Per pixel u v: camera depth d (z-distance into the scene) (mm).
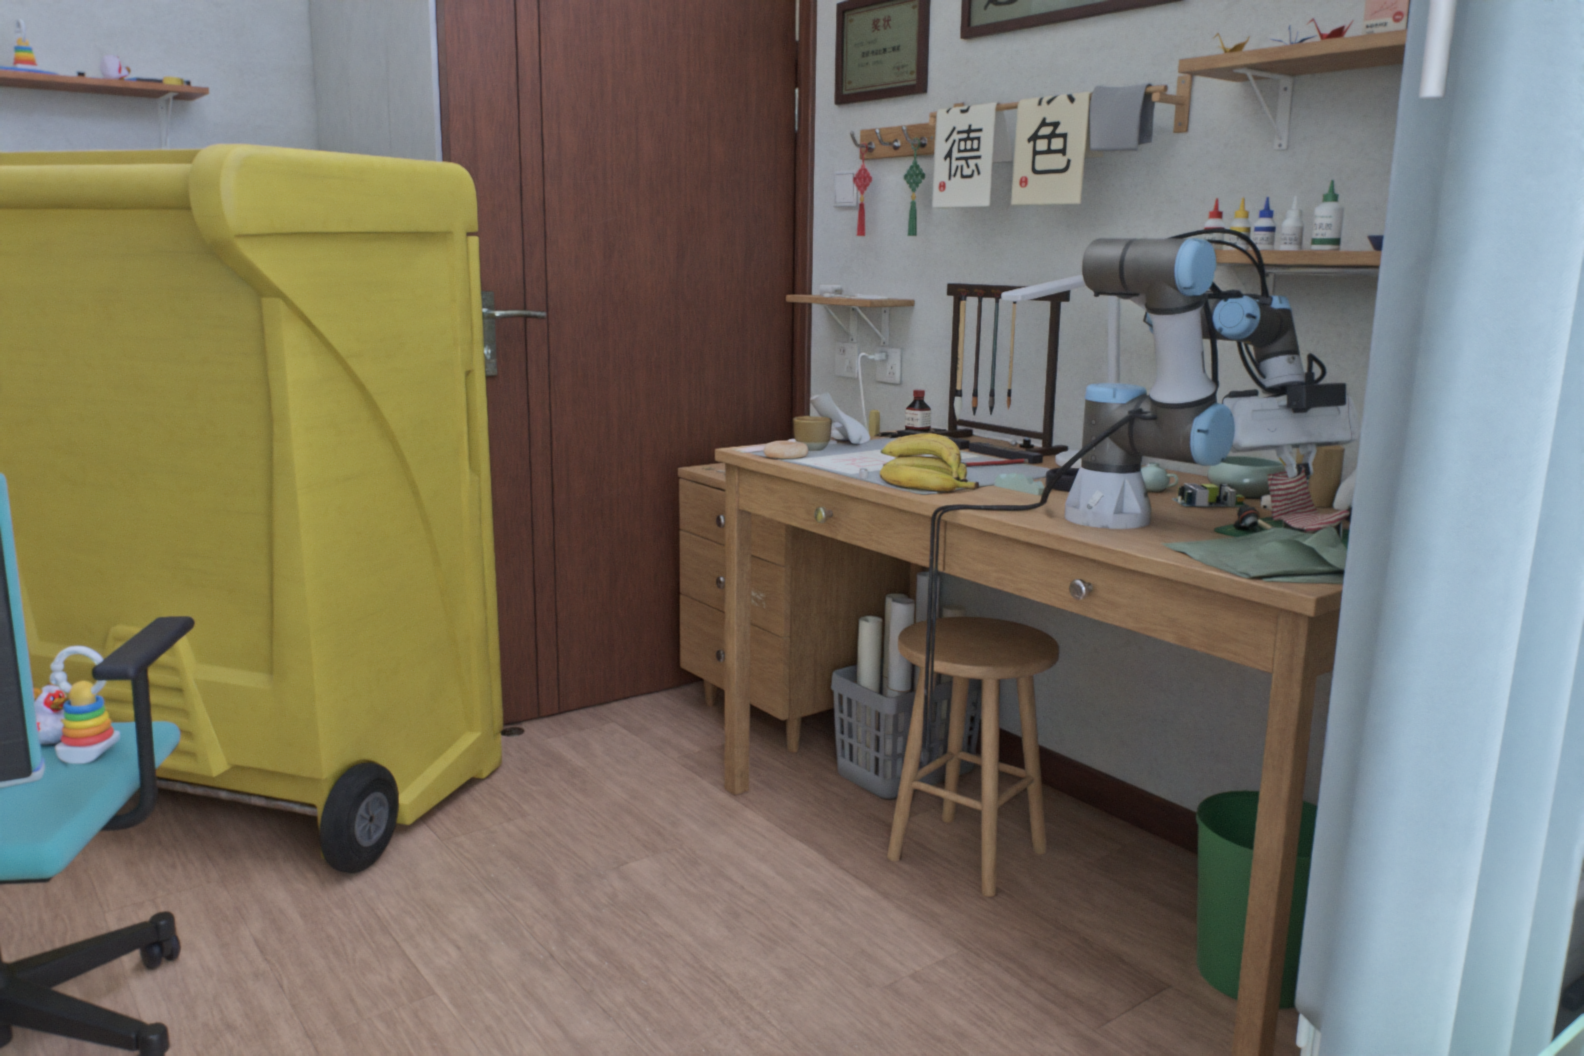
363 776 2204
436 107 3500
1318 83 1982
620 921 2085
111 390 2124
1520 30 744
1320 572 1531
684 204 2936
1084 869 2283
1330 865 984
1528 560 786
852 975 1938
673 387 3013
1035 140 2352
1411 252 870
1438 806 839
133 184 1861
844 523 2167
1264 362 1794
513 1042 1764
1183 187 2207
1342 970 900
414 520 2351
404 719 2371
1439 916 850
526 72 2650
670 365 2996
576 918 2092
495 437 2765
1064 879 2245
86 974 1912
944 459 2108
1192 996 1895
